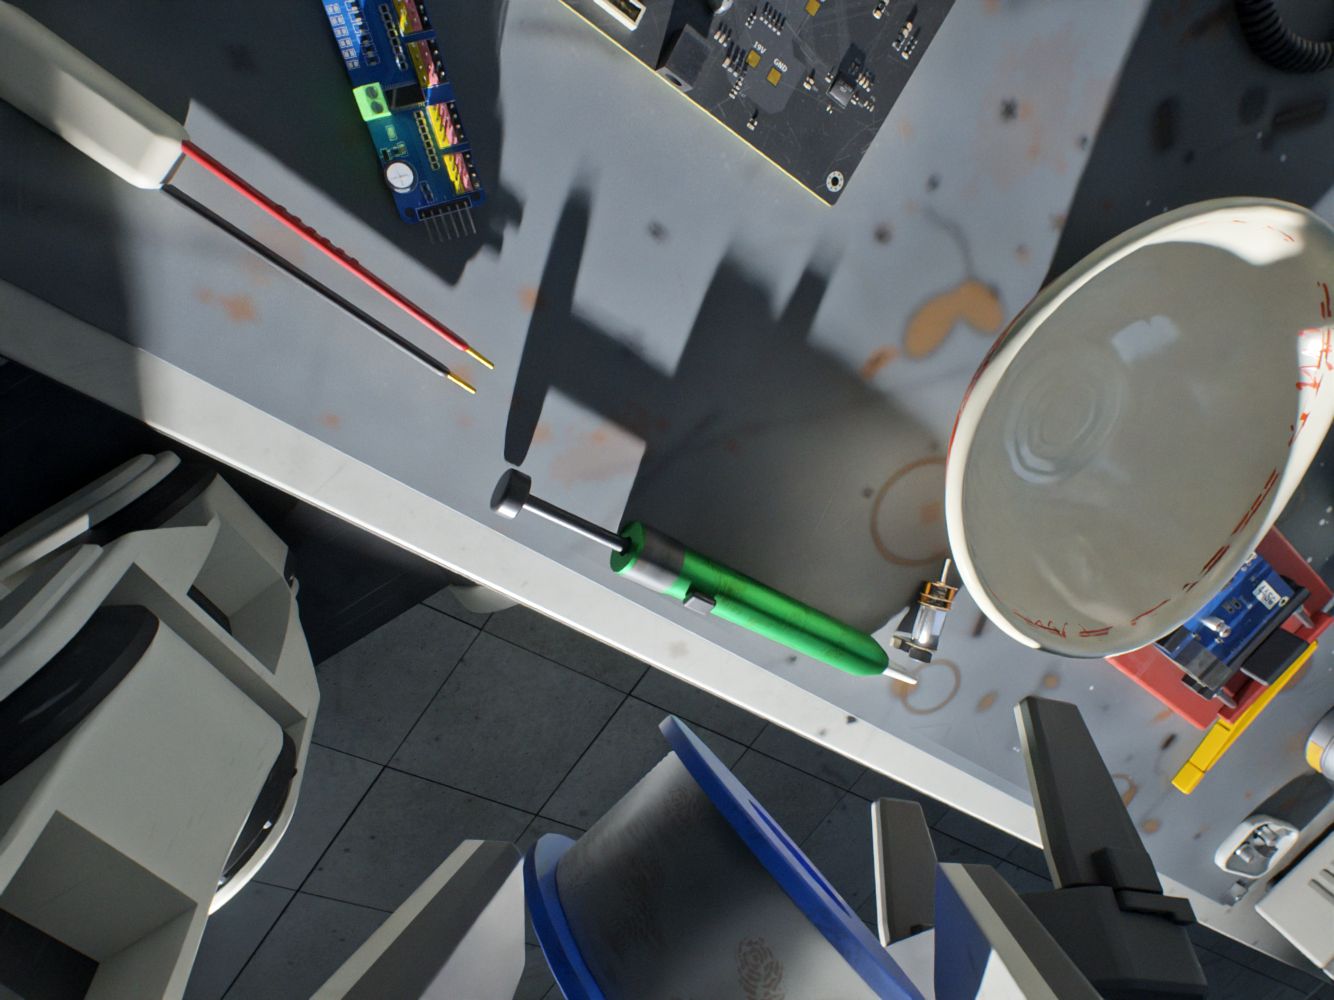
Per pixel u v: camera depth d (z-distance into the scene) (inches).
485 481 10.17
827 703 13.87
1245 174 11.55
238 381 8.82
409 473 9.83
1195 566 12.05
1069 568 12.22
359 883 51.69
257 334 8.67
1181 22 10.25
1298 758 19.35
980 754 15.61
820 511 11.93
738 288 10.05
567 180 8.92
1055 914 8.07
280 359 8.85
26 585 17.18
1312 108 11.39
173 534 20.13
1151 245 9.60
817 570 12.40
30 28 6.66
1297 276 10.04
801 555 12.18
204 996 51.97
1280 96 11.16
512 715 49.47
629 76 8.65
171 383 8.72
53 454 29.88
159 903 14.00
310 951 52.98
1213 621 14.51
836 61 9.15
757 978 3.28
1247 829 19.63
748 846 3.33
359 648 44.40
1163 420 12.16
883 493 12.12
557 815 54.22
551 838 4.46
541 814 53.76
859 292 10.56
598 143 8.85
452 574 35.98
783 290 10.24
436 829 51.63
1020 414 11.63
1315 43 10.56
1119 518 12.49
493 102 8.38
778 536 11.90
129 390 8.62
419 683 46.51
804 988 3.28
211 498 26.35
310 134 8.03
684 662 12.53
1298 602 15.14
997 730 15.44
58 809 12.69
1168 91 10.62
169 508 25.82
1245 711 16.52
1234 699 16.65
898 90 9.50
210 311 8.44
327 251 8.09
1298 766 19.52
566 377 9.89
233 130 7.83
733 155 9.33
